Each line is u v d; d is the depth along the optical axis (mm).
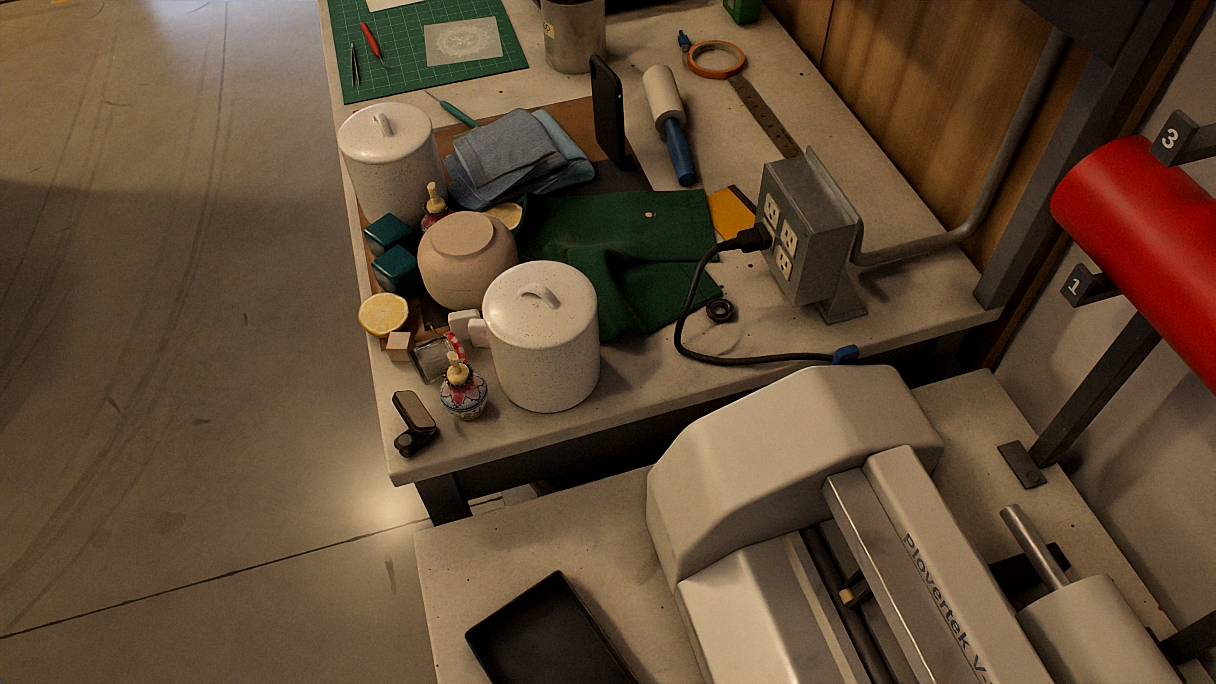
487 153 1121
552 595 872
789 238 887
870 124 1213
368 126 1012
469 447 875
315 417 1969
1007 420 995
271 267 2280
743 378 924
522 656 833
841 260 888
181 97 2789
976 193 1013
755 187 1117
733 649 759
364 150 987
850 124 1196
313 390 2018
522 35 1361
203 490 1853
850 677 716
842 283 922
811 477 710
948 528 663
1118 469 932
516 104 1244
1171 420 839
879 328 961
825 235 845
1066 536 900
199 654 1625
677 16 1386
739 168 1142
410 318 988
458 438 883
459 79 1283
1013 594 862
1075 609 711
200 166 2559
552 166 1082
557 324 812
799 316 975
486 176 1099
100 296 2229
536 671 824
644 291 999
